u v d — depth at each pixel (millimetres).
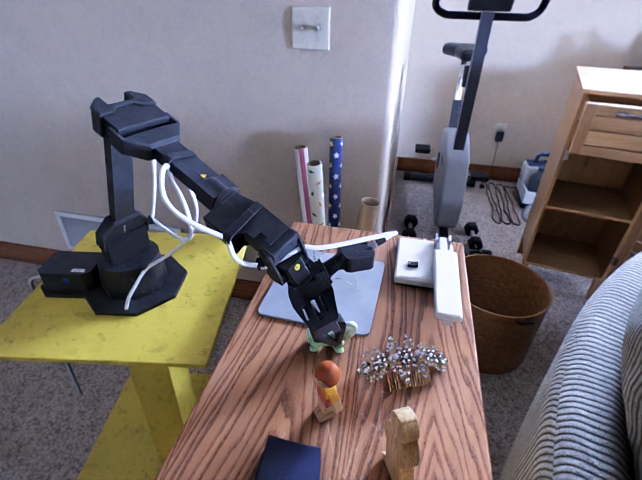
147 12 1310
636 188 1660
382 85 1268
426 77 2714
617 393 670
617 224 1774
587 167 1828
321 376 533
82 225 1848
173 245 1064
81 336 800
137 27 1342
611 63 2453
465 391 629
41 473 1215
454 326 744
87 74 1468
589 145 1443
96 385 1471
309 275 597
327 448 552
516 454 807
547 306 1411
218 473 522
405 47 1848
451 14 1708
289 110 1374
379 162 1400
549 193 1696
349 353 688
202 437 562
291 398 615
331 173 1387
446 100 2761
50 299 887
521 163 2867
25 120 1631
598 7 2330
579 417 631
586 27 2389
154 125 651
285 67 1304
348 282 808
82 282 885
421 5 2511
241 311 1796
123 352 769
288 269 571
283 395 619
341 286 826
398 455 483
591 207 1713
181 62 1370
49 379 1489
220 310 866
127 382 1468
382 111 1309
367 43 1217
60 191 1786
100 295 887
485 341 1452
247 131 1447
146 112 652
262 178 1532
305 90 1328
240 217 551
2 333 804
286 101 1361
